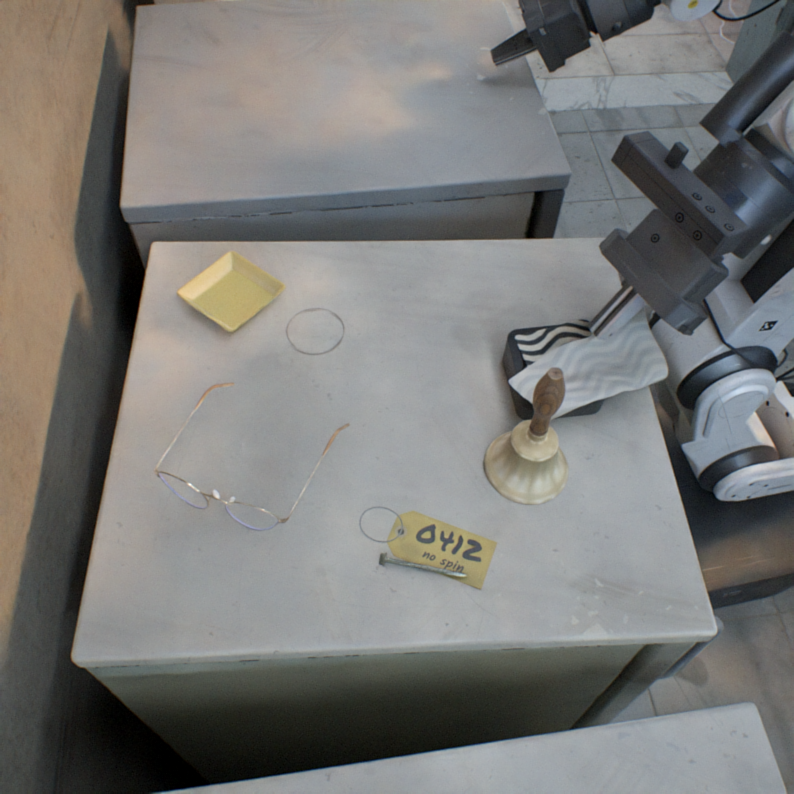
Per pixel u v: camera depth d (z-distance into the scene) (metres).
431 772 0.600
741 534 1.470
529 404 0.766
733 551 1.449
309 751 1.003
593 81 2.574
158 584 0.681
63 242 0.932
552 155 1.030
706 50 2.702
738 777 0.604
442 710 0.860
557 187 1.028
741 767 0.609
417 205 1.016
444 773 0.599
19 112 0.821
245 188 0.972
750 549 1.453
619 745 0.615
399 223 1.037
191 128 1.034
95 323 1.032
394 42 1.165
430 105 1.082
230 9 1.200
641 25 2.777
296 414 0.787
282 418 0.784
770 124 0.639
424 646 0.663
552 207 1.058
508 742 0.615
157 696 0.751
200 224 0.987
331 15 1.200
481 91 1.104
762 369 1.088
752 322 1.038
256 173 0.989
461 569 0.697
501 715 0.894
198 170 0.987
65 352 0.907
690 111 2.499
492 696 0.821
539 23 1.005
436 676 0.747
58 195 0.928
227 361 0.822
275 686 0.745
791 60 0.632
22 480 0.757
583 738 0.617
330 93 1.089
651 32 2.754
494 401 0.805
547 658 0.716
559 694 0.828
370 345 0.842
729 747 0.617
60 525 0.848
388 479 0.748
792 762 1.401
